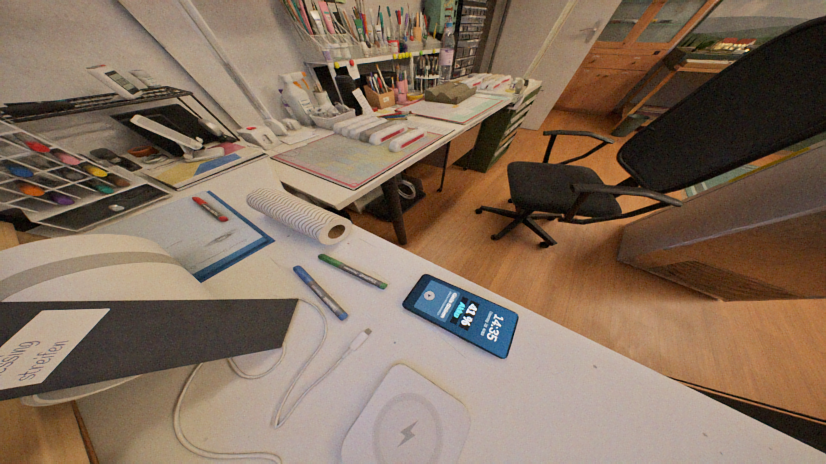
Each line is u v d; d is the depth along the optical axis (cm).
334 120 72.3
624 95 244.7
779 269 68.3
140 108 53.4
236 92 66.3
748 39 177.0
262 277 28.0
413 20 92.8
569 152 198.2
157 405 18.6
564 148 204.6
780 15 175.8
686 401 18.6
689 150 61.6
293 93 67.2
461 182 161.5
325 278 27.8
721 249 73.6
